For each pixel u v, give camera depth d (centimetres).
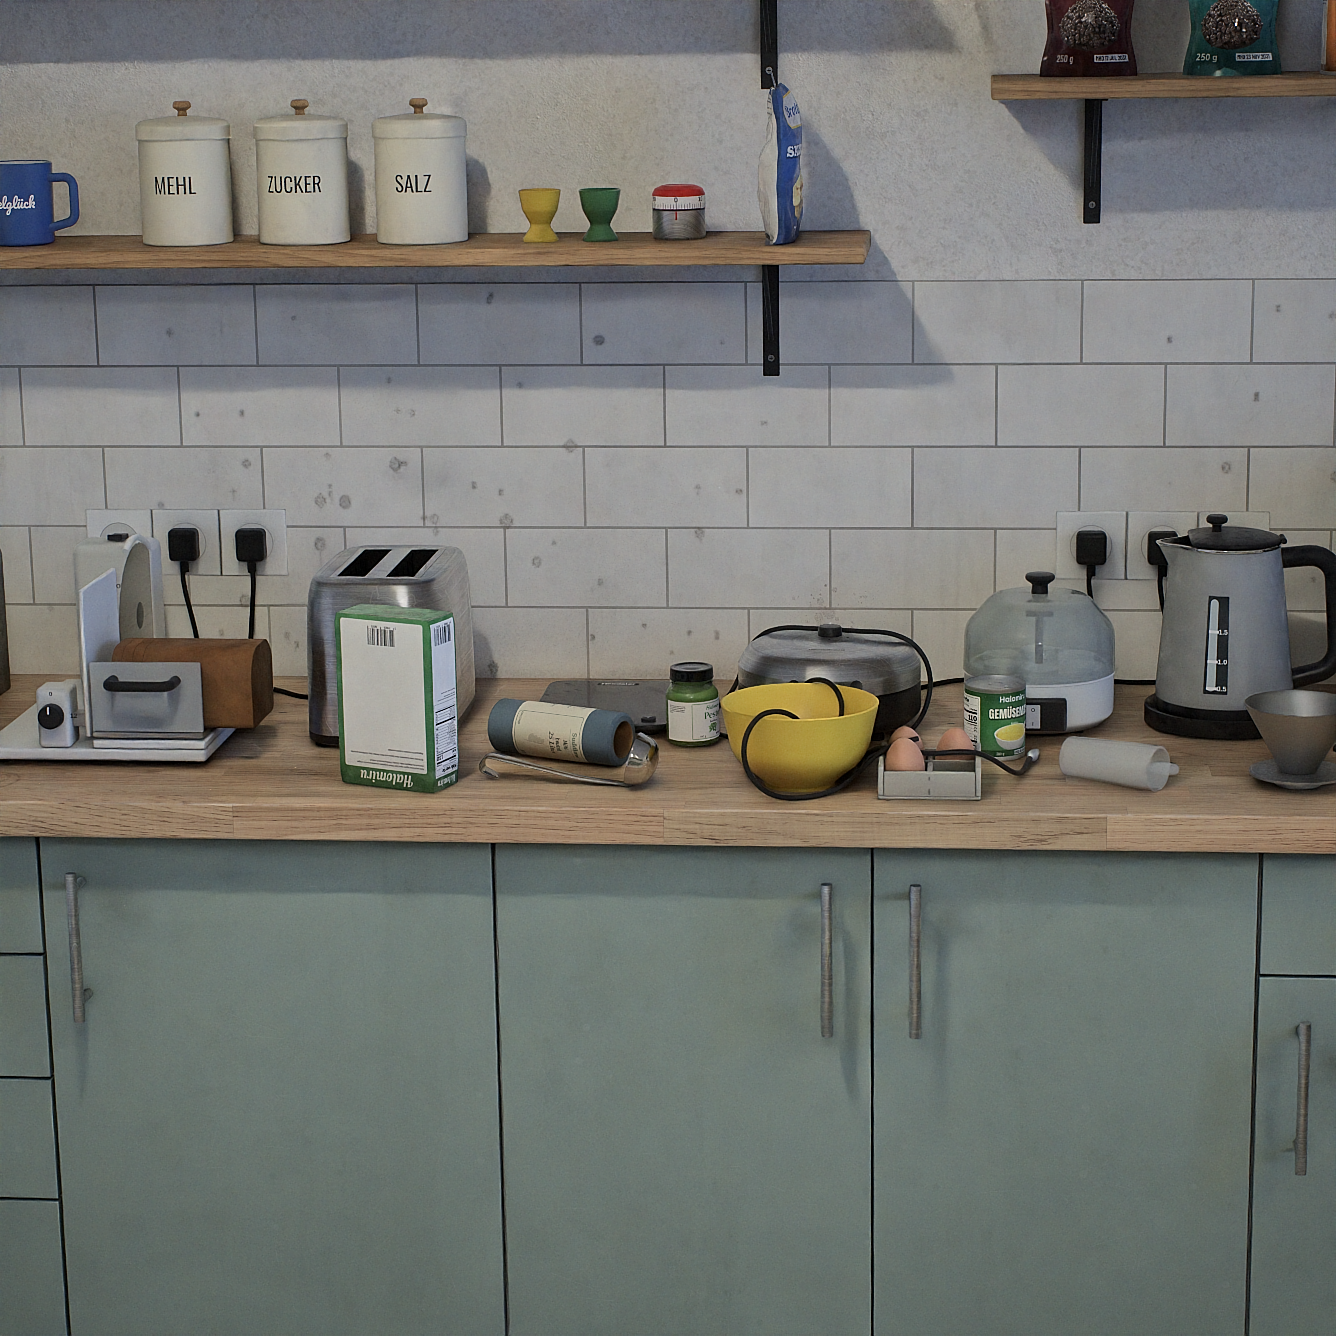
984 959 324.7
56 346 376.8
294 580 380.5
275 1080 335.8
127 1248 342.1
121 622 352.0
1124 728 350.8
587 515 375.0
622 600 377.0
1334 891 319.3
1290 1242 328.4
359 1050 334.0
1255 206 359.4
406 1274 339.5
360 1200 338.0
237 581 381.3
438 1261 338.7
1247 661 344.0
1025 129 360.0
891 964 325.9
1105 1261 331.0
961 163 361.6
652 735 351.0
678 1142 332.8
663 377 370.3
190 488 379.2
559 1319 338.9
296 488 377.9
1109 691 349.2
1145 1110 326.7
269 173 353.8
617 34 362.2
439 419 374.1
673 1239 335.4
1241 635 343.6
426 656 323.9
